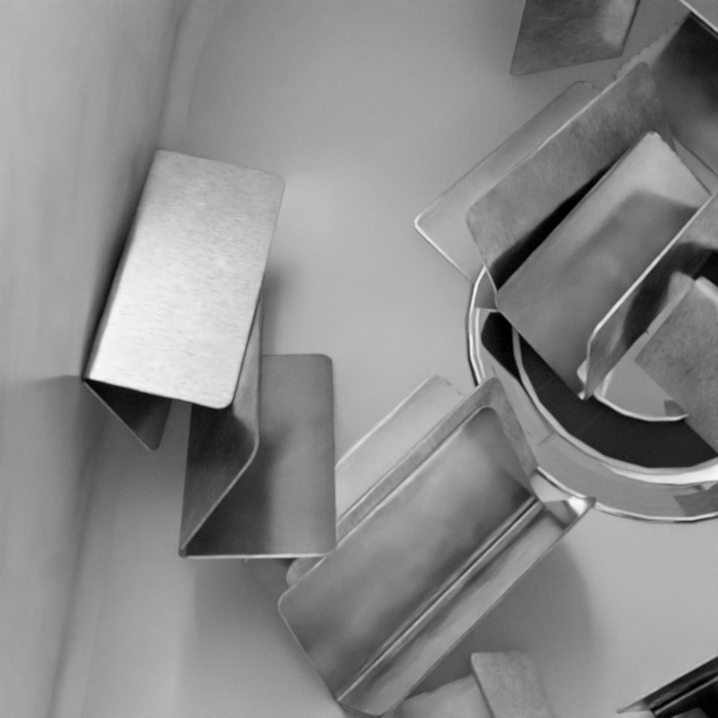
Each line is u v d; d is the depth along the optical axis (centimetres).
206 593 42.0
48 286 36.4
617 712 37.2
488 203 44.6
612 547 42.5
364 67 50.7
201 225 43.8
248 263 43.1
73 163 37.9
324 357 45.2
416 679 37.5
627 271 46.1
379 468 43.7
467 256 47.0
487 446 41.8
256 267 43.0
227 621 41.6
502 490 42.4
